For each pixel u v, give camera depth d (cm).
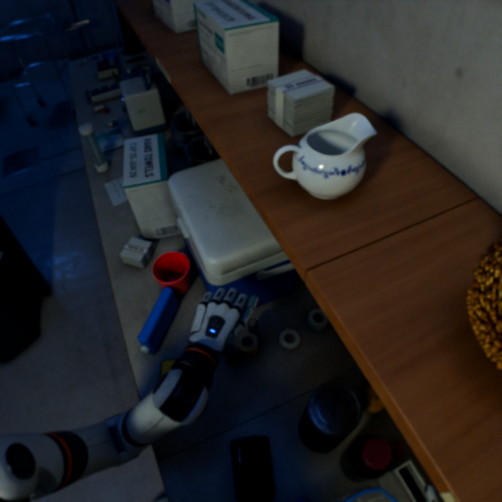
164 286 95.1
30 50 415.7
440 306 34.5
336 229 41.7
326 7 59.4
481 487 24.1
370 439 61.3
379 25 50.0
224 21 56.3
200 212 84.3
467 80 40.2
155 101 144.9
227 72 60.5
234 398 82.7
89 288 213.7
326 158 39.4
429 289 35.8
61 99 377.7
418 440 27.0
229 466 73.3
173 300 94.4
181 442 76.8
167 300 90.8
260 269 83.1
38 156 307.9
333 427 59.5
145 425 54.4
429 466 26.4
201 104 61.9
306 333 92.3
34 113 362.1
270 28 57.0
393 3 45.7
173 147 148.2
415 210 43.0
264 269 84.2
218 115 59.2
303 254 39.6
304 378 84.8
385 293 35.8
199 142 125.6
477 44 36.9
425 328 33.1
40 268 225.5
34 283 198.4
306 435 69.3
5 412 166.8
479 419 27.4
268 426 78.2
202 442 76.7
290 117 52.1
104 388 174.2
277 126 56.1
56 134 330.0
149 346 85.9
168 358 89.8
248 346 85.6
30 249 236.6
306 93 49.9
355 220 42.4
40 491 45.7
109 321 198.6
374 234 40.9
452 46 40.2
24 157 308.7
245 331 93.6
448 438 26.7
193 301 100.2
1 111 373.4
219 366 87.9
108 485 145.7
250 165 50.0
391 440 74.5
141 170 100.4
